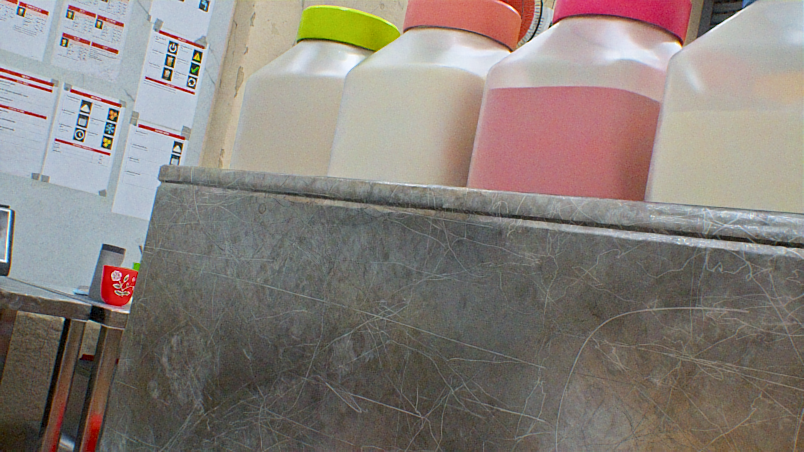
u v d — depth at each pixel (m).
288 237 0.587
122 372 0.694
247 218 0.621
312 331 0.555
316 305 0.557
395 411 0.497
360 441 0.511
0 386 3.080
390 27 0.698
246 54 3.398
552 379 0.433
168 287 0.672
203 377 0.622
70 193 3.165
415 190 0.516
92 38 3.164
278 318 0.579
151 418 0.656
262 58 3.440
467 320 0.474
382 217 0.531
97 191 3.220
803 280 0.362
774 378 0.363
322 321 0.550
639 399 0.401
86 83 3.167
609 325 0.417
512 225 0.466
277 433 0.560
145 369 0.673
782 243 0.370
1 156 3.015
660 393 0.394
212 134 3.441
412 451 0.484
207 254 0.645
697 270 0.393
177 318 0.656
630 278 0.414
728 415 0.373
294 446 0.547
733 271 0.382
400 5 3.970
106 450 0.689
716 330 0.382
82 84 3.159
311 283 0.564
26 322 3.115
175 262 0.671
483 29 0.597
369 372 0.516
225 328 0.615
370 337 0.520
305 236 0.576
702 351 0.385
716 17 4.934
